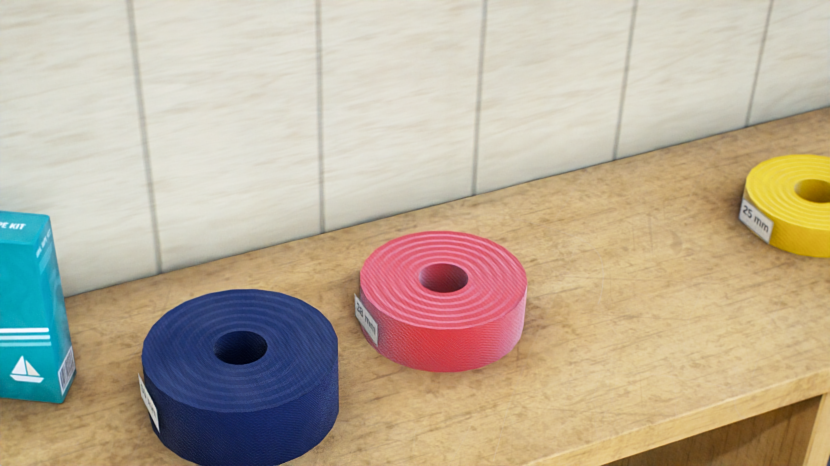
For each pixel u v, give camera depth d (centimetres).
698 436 121.3
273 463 92.4
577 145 118.7
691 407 96.9
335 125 107.4
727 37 118.3
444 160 113.8
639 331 103.2
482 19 107.1
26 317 92.4
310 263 109.6
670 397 97.7
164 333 95.0
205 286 107.3
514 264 103.0
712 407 97.2
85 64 96.0
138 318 104.3
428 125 111.0
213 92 101.4
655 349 101.7
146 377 92.0
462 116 111.9
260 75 102.1
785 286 107.4
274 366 92.4
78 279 106.3
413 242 105.2
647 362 100.6
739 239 112.0
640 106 119.0
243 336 95.5
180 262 109.2
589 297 106.3
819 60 124.3
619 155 121.4
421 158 112.7
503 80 111.4
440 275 103.8
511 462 92.8
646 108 119.4
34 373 95.5
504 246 111.3
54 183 100.5
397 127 109.9
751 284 107.5
